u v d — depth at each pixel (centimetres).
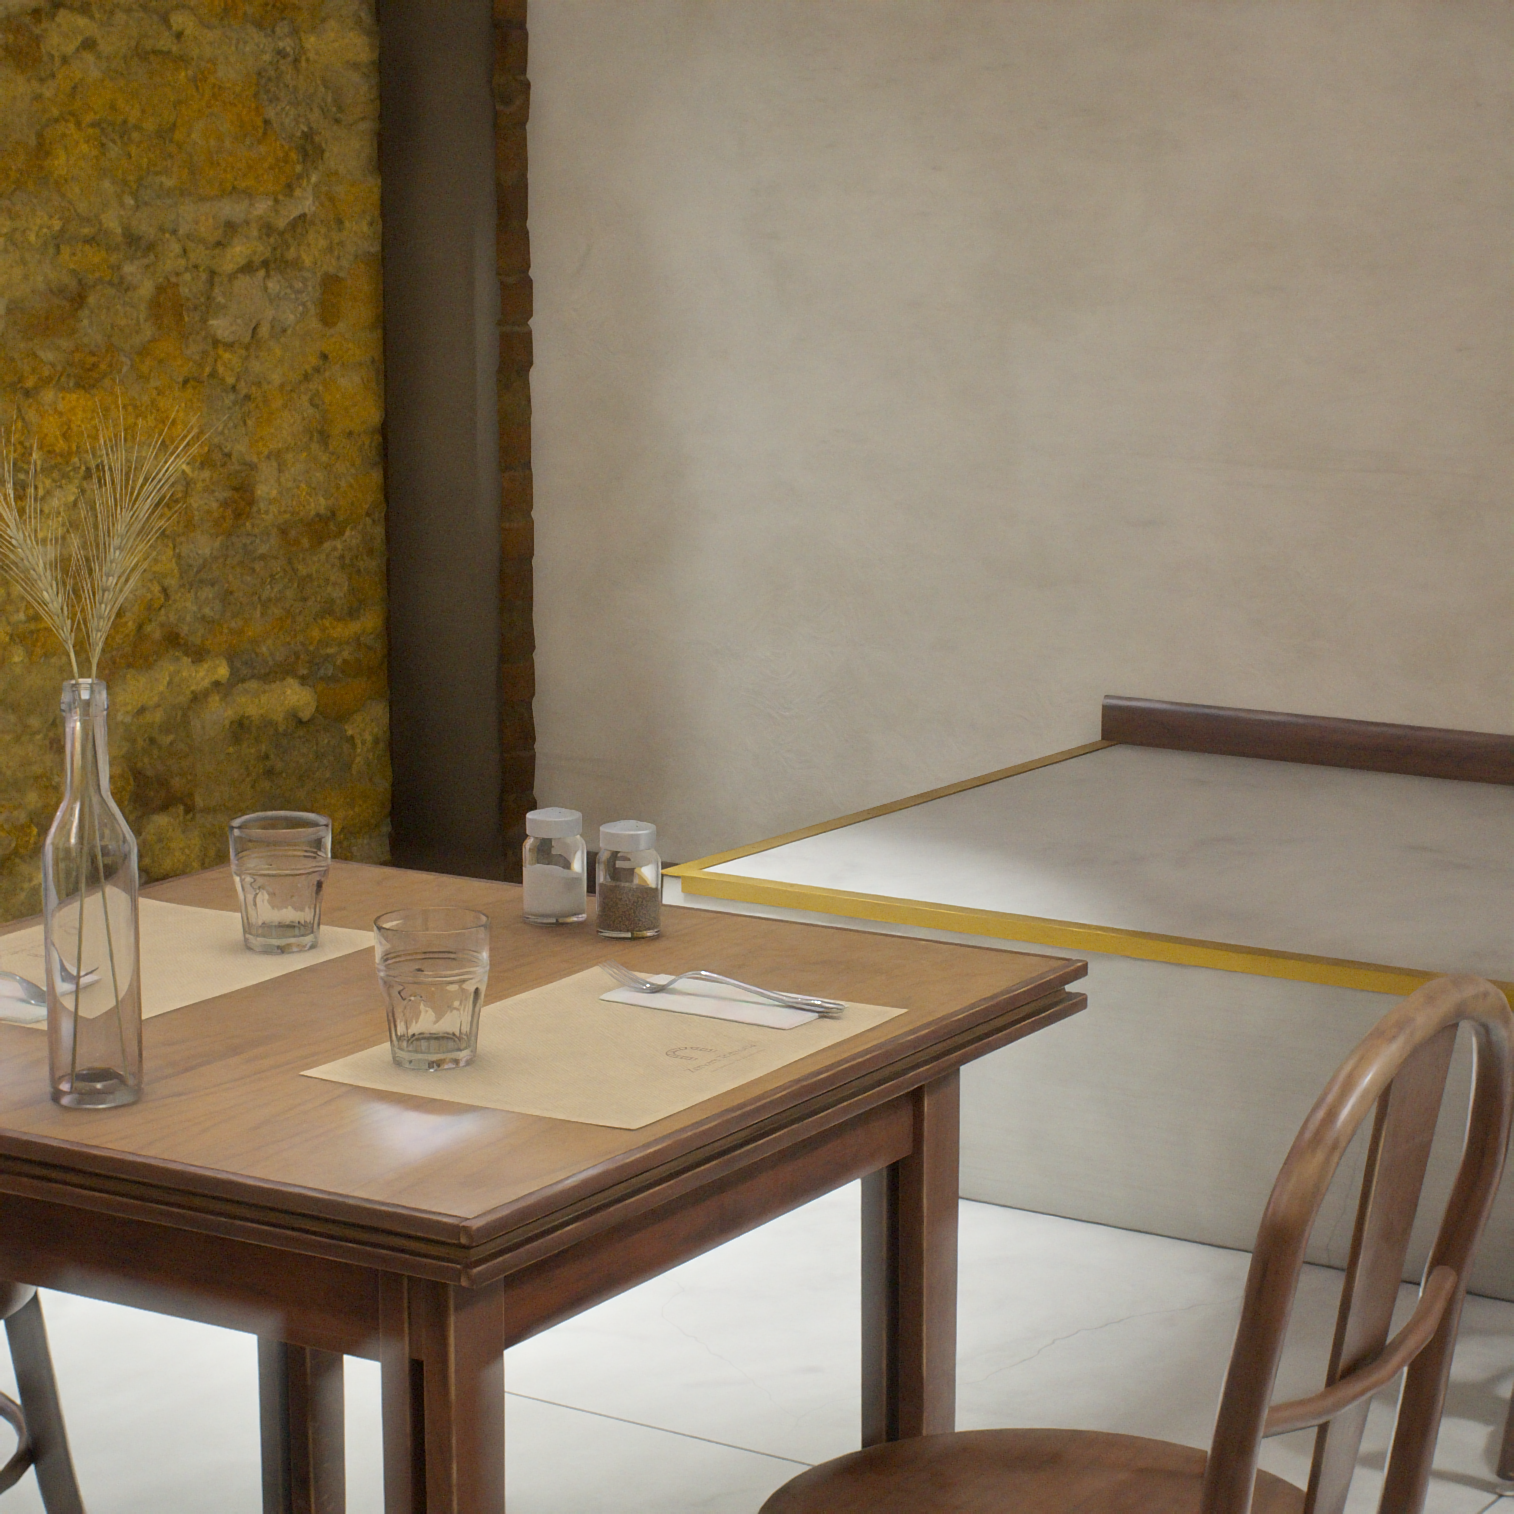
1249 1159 454.9
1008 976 279.7
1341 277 566.2
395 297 656.1
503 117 642.0
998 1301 438.9
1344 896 483.9
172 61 613.4
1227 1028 454.0
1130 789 558.5
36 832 602.4
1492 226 551.5
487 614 657.9
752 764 640.4
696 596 641.8
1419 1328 240.1
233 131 628.3
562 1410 402.6
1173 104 577.6
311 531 654.0
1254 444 578.4
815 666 630.2
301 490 650.4
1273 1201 216.0
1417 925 467.1
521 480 654.7
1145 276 584.7
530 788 666.2
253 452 640.8
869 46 606.5
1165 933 462.6
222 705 639.2
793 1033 262.6
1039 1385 410.3
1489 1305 437.4
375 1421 399.3
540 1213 223.8
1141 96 580.5
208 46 619.5
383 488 669.1
